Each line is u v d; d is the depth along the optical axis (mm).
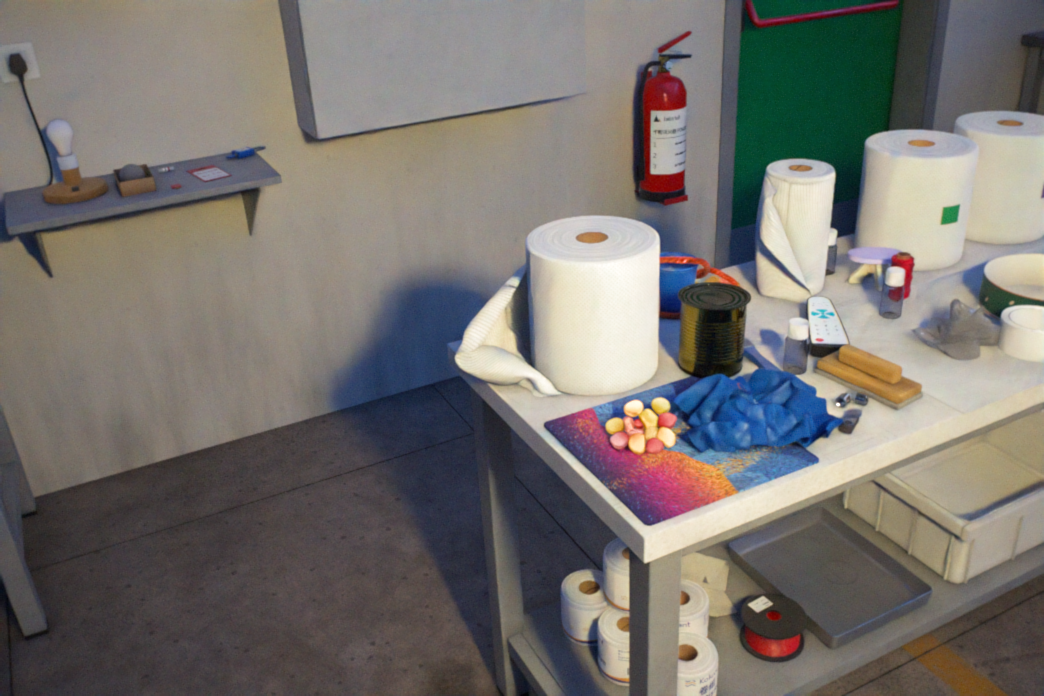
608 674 1737
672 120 2957
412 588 2263
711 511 1173
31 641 2166
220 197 2588
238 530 2496
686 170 3271
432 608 2199
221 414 2841
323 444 2844
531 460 2713
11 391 2536
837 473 1259
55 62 2280
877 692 1912
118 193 2277
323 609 2214
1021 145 1775
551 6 2600
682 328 1456
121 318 2594
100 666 2087
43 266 2450
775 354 1519
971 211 1872
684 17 3029
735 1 3082
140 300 2599
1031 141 1770
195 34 2398
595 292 1353
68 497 2668
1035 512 1942
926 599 1855
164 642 2144
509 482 1702
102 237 2489
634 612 1274
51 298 2490
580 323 1379
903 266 1626
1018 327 1449
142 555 2423
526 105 2898
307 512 2550
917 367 1456
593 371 1412
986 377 1419
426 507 2543
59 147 2216
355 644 2110
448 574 2301
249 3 2428
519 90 2656
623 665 1706
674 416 1306
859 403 1366
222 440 2876
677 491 1208
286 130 2598
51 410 2605
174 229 2566
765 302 1691
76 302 2523
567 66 2694
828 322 1559
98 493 2678
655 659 1279
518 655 1817
